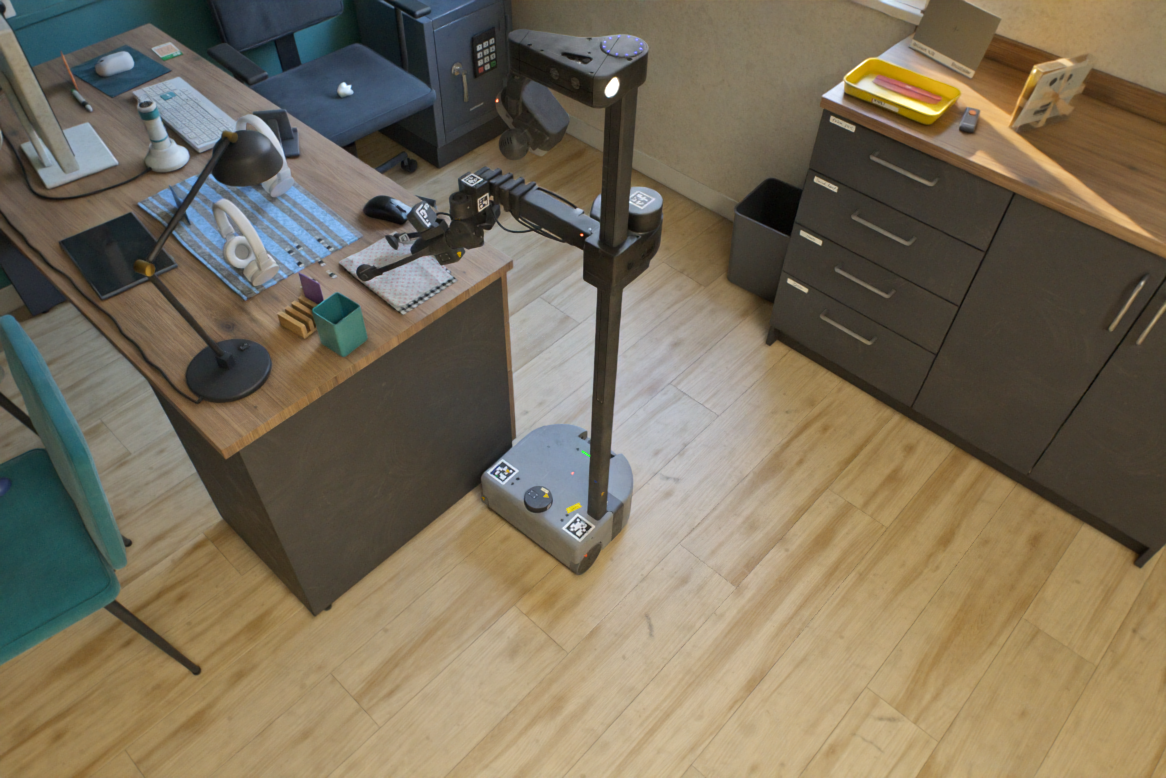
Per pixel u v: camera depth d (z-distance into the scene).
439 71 3.175
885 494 2.455
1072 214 1.880
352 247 2.001
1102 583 2.275
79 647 2.147
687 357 2.797
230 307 1.869
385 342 1.804
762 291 2.955
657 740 2.007
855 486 2.472
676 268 3.078
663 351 2.814
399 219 2.044
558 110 1.384
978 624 2.198
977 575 2.289
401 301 1.873
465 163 3.487
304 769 1.961
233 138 1.534
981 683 2.098
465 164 3.482
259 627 2.184
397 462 2.091
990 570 2.299
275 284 1.918
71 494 1.732
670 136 3.238
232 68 2.574
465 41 3.190
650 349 2.819
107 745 1.993
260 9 2.818
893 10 2.361
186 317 1.574
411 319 1.848
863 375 2.587
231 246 1.893
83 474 1.538
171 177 2.174
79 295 1.892
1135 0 1.989
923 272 2.240
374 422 1.938
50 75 2.490
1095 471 2.212
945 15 2.209
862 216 2.275
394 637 2.168
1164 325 1.886
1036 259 2.006
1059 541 2.358
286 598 2.236
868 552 2.333
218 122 2.307
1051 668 2.124
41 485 1.894
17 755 1.978
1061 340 2.076
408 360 1.908
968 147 2.005
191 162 2.216
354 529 2.109
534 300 2.968
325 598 2.180
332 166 2.207
